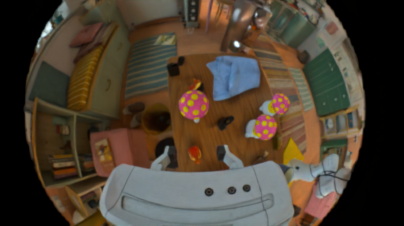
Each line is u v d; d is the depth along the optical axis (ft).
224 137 1.044
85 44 1.541
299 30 2.480
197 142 1.024
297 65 3.760
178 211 0.170
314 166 0.676
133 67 3.131
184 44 3.473
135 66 3.147
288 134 2.720
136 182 0.232
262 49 3.674
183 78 1.195
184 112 0.763
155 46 3.412
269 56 3.591
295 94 3.170
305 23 1.708
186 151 0.998
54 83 0.636
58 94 0.795
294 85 3.311
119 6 2.070
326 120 2.431
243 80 1.160
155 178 0.257
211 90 1.168
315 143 2.600
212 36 3.670
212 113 1.103
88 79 1.398
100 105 1.827
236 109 1.123
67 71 1.213
